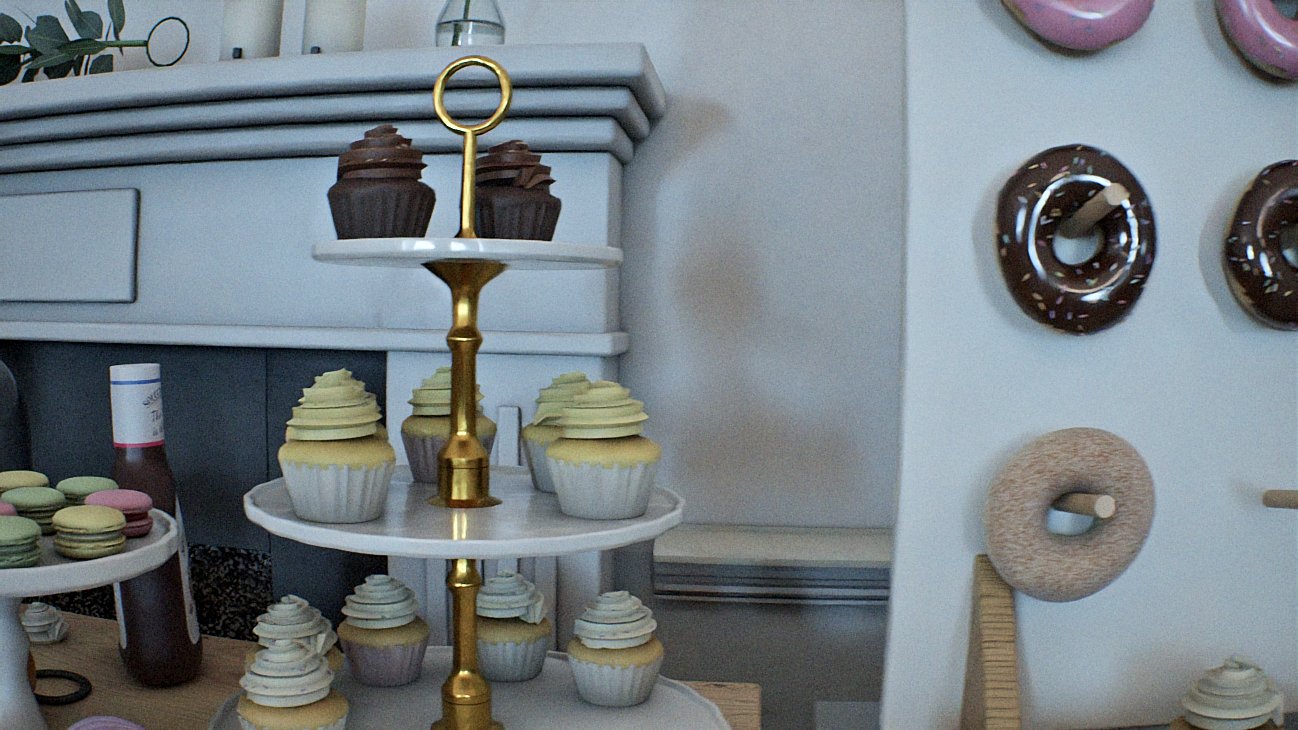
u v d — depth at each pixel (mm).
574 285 969
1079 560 490
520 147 685
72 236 1003
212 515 1082
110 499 567
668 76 1056
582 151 965
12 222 1010
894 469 1046
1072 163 484
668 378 1064
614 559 1061
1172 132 511
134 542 564
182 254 1003
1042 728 526
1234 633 515
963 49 520
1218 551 515
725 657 1067
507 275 974
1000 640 496
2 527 466
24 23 1123
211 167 998
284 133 949
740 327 1056
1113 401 518
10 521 479
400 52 876
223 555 1416
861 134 1040
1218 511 514
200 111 925
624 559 1073
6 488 598
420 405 716
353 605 727
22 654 541
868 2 1035
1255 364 510
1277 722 444
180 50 1103
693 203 1057
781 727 1063
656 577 1057
